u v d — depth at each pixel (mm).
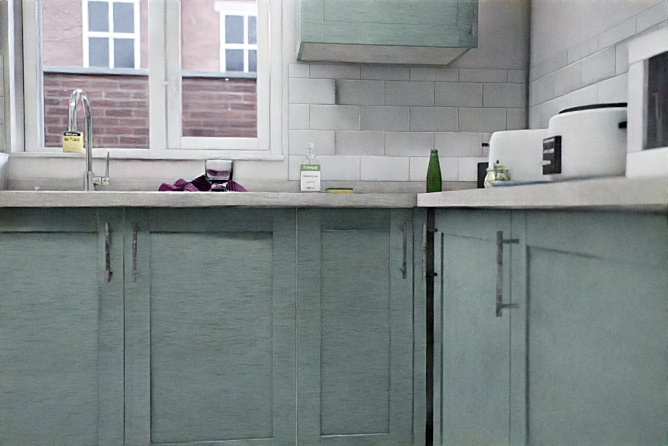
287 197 1812
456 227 1612
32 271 1780
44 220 1773
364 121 2453
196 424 1846
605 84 1968
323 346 1884
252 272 1853
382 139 2464
